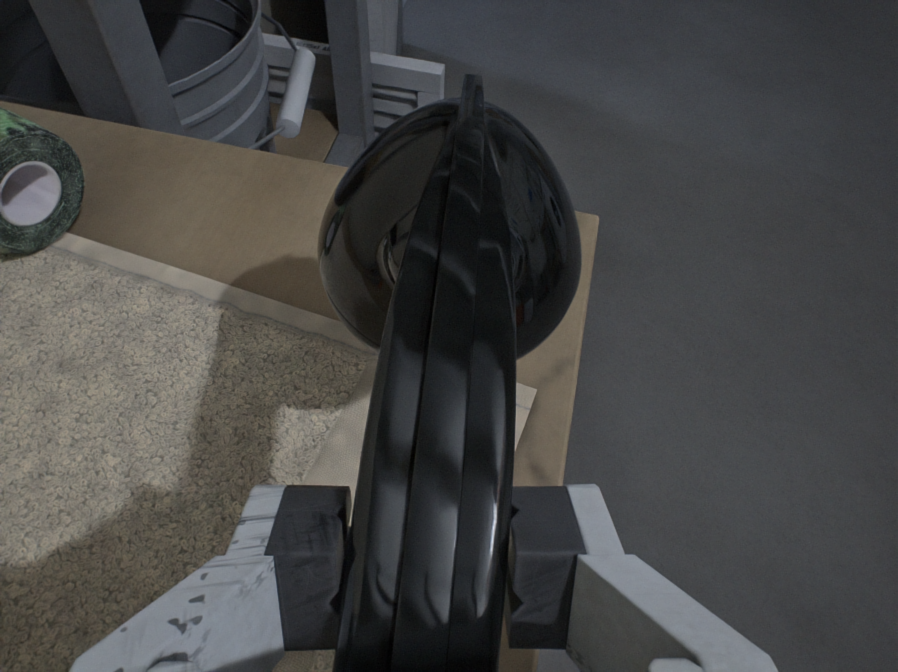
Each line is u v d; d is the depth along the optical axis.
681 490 1.181
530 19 2.058
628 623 0.080
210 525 0.211
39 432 0.228
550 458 0.233
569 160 1.683
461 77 1.872
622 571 0.084
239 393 0.239
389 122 0.903
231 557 0.086
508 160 0.126
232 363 0.246
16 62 0.638
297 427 0.232
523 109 1.797
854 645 1.042
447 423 0.091
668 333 1.380
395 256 0.125
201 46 0.716
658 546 1.122
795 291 1.457
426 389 0.092
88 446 0.225
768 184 1.655
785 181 1.663
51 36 0.354
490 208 0.108
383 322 0.141
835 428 1.263
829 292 1.458
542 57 1.941
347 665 0.085
